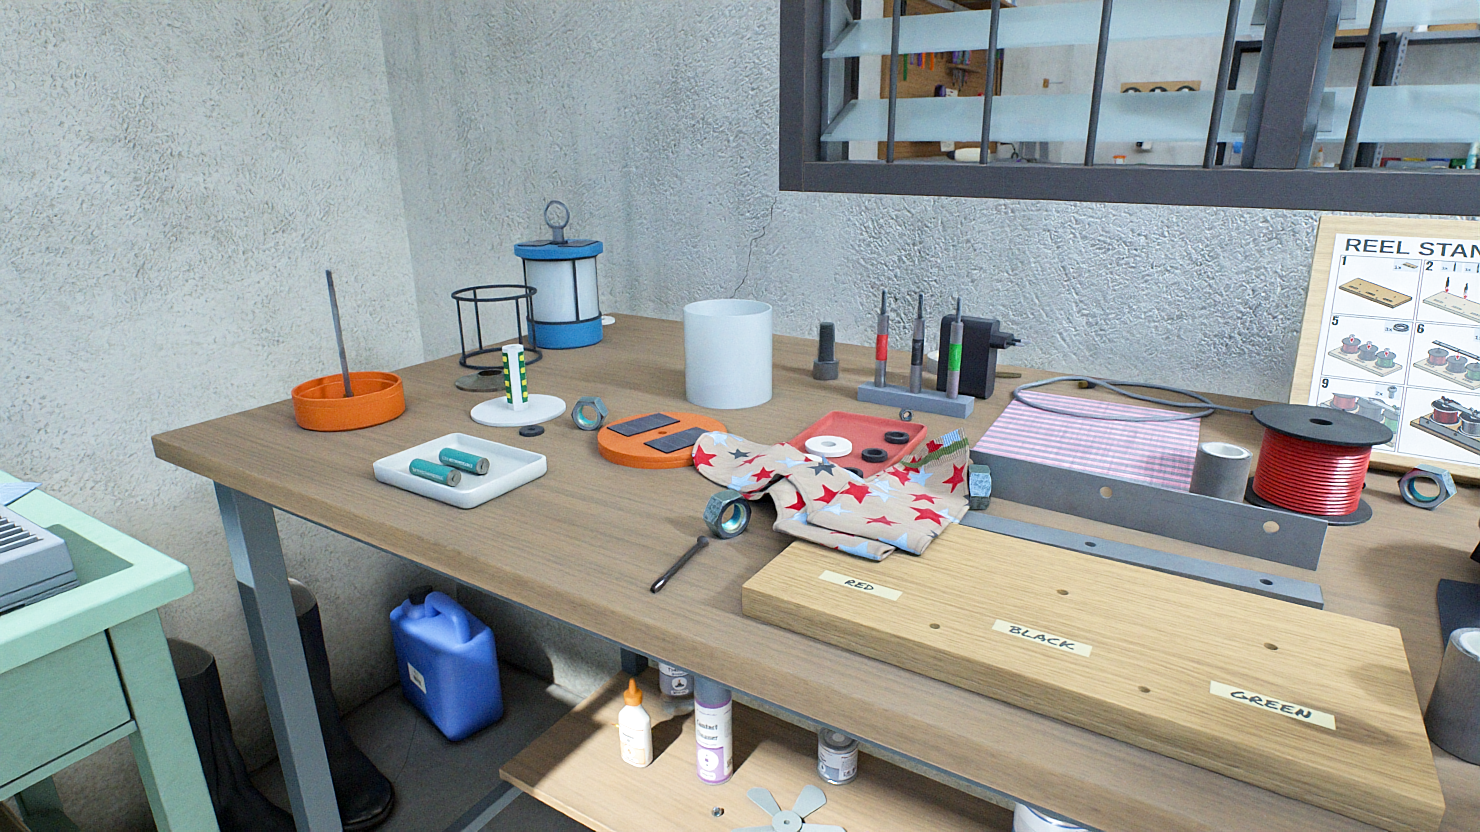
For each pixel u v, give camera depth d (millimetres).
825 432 780
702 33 1149
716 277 1252
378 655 1718
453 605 1570
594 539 580
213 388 1347
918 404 847
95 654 718
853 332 1156
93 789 1292
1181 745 367
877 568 499
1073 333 998
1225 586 509
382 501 642
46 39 1090
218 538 1395
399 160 1563
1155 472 686
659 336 1175
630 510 625
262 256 1380
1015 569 497
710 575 532
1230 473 587
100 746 735
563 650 1721
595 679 1691
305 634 1392
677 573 534
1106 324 975
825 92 1131
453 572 575
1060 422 808
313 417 790
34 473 1159
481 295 1546
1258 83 872
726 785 1217
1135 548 550
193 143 1262
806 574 493
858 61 3182
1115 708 379
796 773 1240
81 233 1159
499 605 1799
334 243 1485
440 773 1514
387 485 672
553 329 1094
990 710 404
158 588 727
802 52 1079
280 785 1486
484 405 861
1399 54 5044
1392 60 5393
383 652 1728
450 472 653
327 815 956
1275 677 395
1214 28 863
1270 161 861
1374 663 405
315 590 1568
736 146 1171
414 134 1520
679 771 1245
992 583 481
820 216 1133
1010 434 776
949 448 650
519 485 666
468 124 1439
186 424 1321
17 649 645
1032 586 478
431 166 1520
